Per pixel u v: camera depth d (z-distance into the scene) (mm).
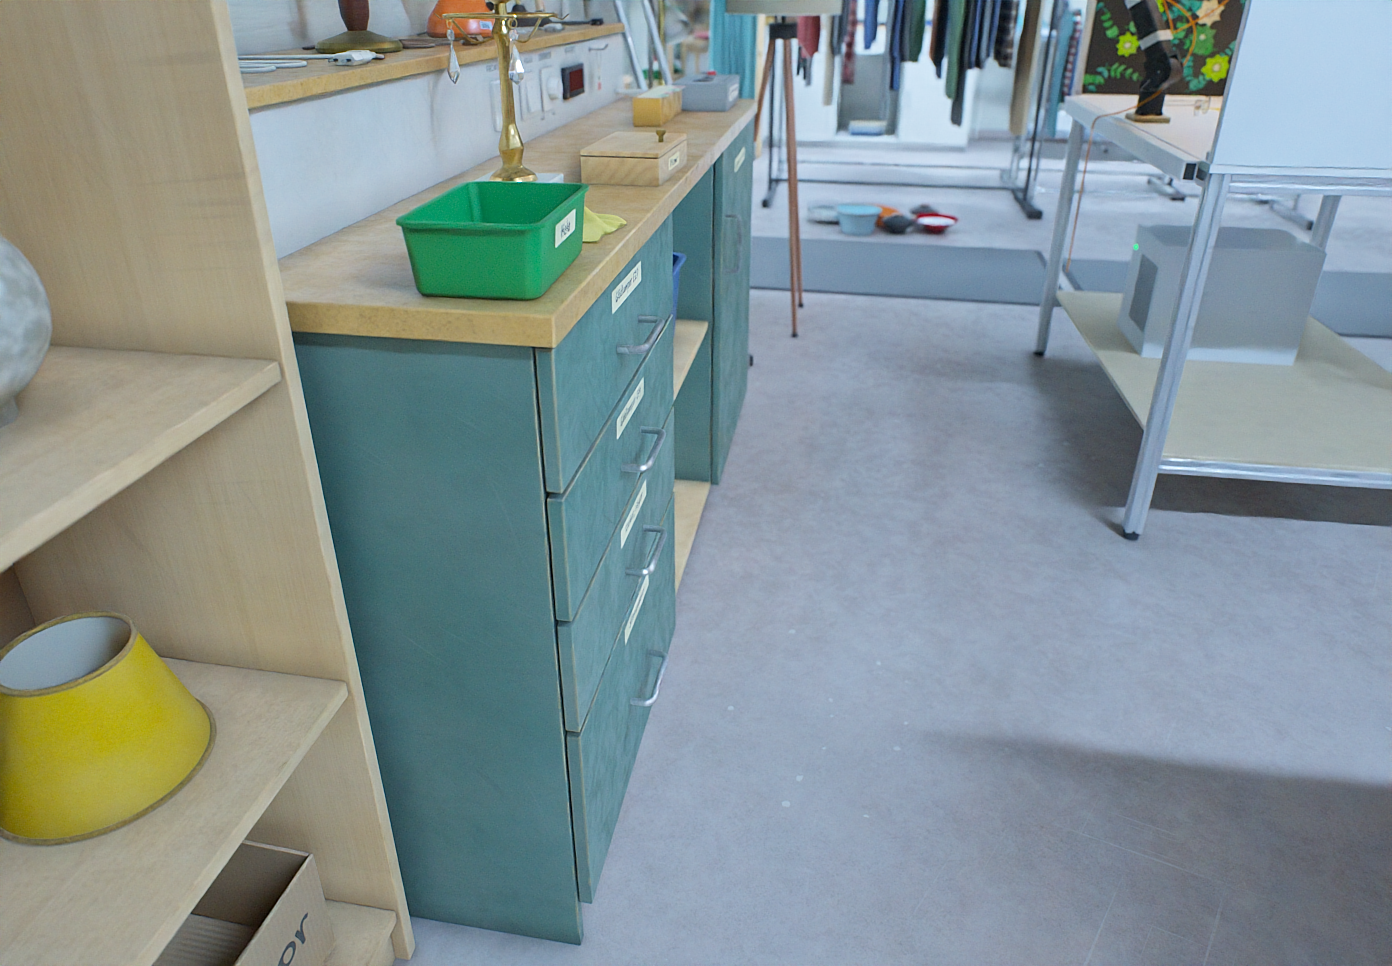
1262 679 1706
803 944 1236
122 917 751
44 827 813
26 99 774
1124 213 5156
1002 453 2528
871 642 1806
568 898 1194
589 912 1279
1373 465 1980
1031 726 1600
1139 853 1365
